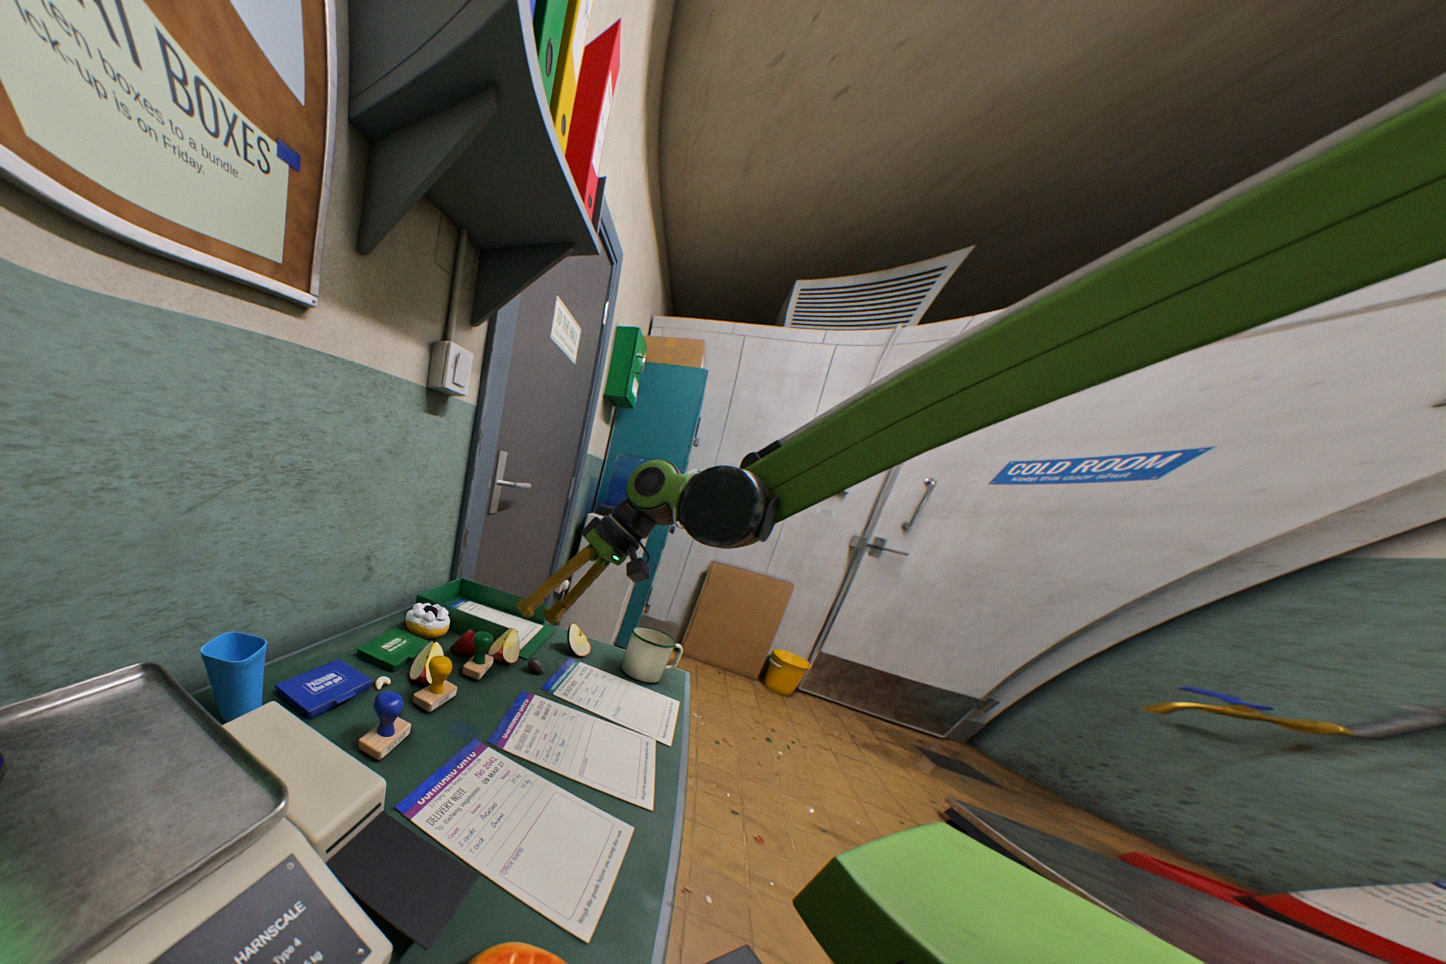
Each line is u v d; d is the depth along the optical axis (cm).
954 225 173.0
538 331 102.6
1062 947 30.1
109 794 22.2
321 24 33.6
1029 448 149.5
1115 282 23.5
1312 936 106.5
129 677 33.7
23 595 30.7
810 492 36.5
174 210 29.3
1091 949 30.7
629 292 171.4
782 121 135.9
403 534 80.4
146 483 38.0
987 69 130.0
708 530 42.1
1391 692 129.3
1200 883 121.9
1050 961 28.8
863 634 197.6
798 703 210.6
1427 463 131.6
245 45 29.6
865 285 172.3
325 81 35.1
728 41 118.8
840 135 139.7
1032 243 185.1
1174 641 150.0
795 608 225.0
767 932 83.6
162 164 27.5
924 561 173.1
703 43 119.2
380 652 62.6
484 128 38.3
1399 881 121.9
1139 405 140.2
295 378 48.8
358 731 46.8
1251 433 136.1
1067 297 24.1
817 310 185.4
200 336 37.0
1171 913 101.0
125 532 37.7
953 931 28.8
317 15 33.2
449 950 24.8
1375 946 111.1
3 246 23.2
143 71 25.5
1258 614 143.6
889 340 165.3
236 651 46.1
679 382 184.7
